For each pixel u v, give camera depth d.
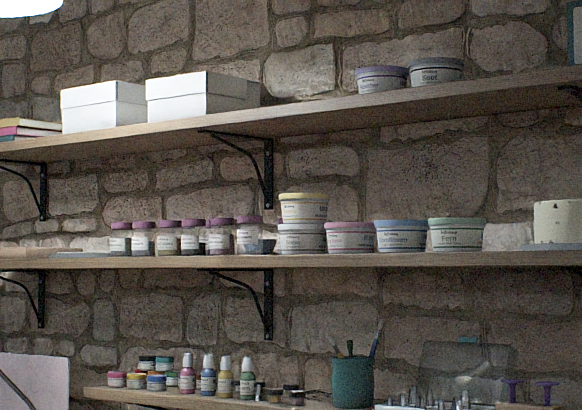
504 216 2.137
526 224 2.101
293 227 2.183
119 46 2.916
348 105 2.069
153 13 2.828
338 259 2.065
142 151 2.783
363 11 2.390
